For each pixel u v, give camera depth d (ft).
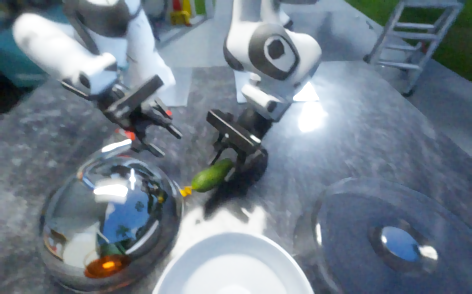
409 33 6.560
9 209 1.682
